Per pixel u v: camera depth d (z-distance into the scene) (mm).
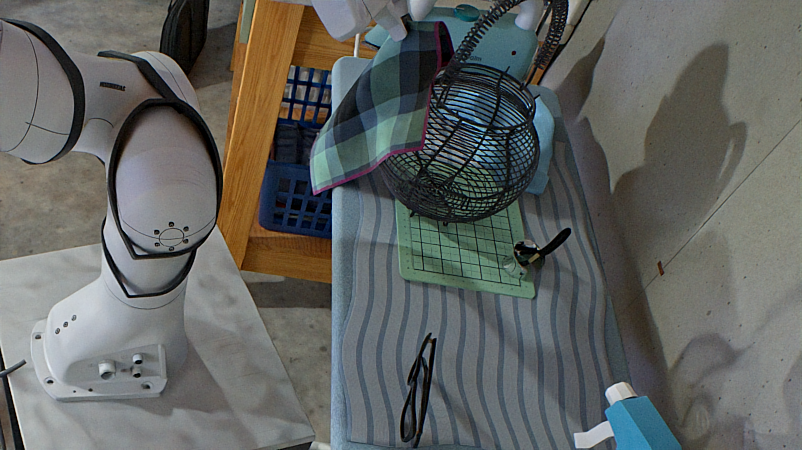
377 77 883
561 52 1294
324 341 2010
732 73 846
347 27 775
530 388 844
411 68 857
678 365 882
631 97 1056
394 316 889
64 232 2174
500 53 1139
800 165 729
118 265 857
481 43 1138
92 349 955
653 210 972
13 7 2768
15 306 1082
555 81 1305
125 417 995
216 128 2445
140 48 2661
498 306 905
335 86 1127
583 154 1176
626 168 1048
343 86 1120
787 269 731
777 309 738
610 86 1117
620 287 1027
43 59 649
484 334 881
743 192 807
